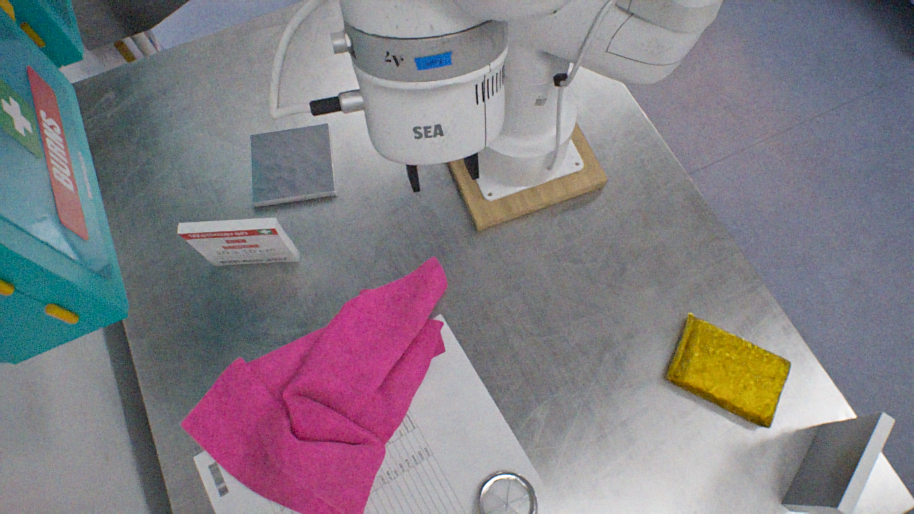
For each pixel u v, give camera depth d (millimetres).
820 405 625
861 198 1703
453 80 263
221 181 734
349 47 276
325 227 708
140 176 737
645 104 1833
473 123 298
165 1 1069
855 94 1846
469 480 597
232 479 598
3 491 431
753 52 1912
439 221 711
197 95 785
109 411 626
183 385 636
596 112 771
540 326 660
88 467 546
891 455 1427
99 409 608
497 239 701
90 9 1017
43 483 477
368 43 258
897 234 1657
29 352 469
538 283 680
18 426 477
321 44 817
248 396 618
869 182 1723
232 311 668
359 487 576
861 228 1665
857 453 521
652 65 462
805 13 1976
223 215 715
